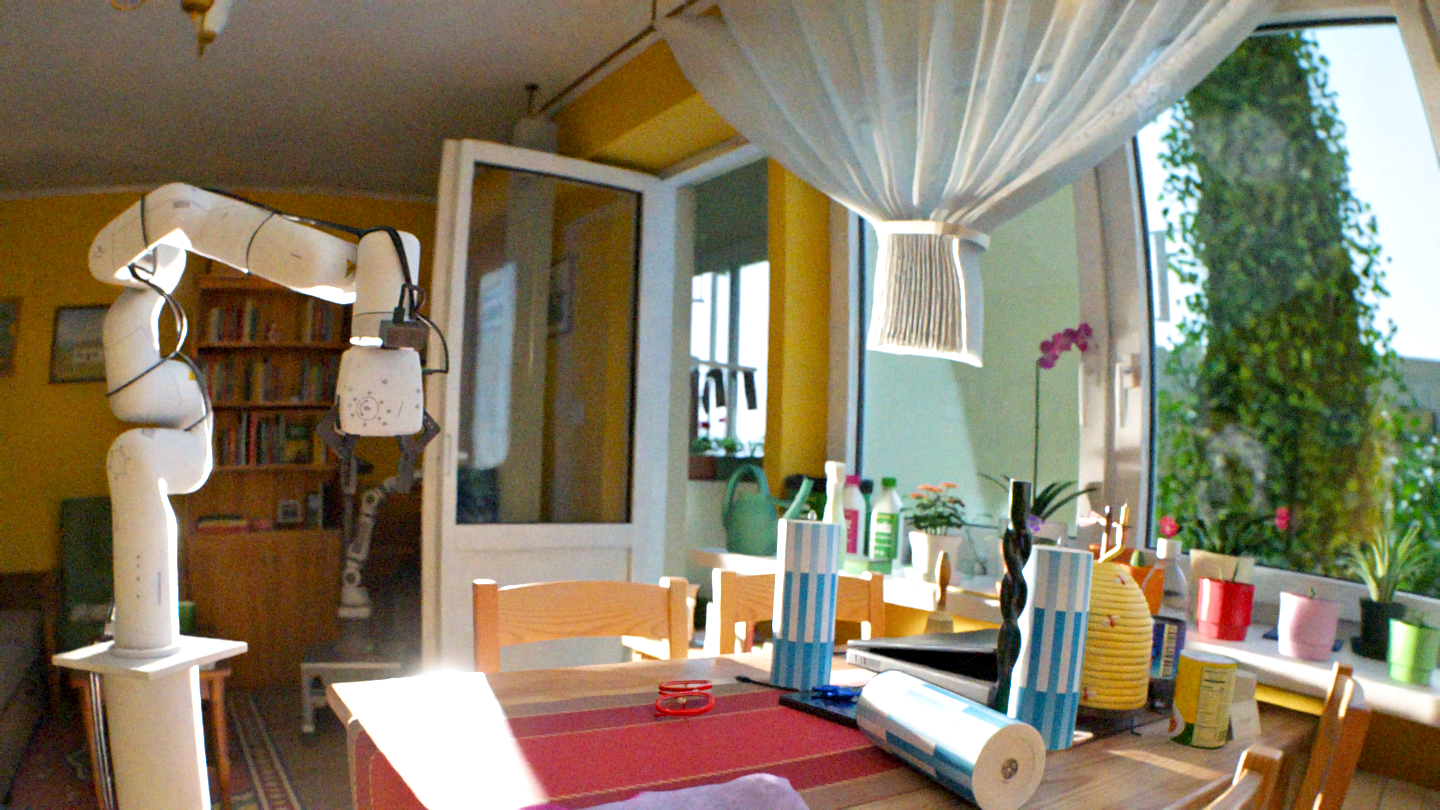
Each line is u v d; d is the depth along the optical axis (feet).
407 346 2.915
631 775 2.455
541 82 9.072
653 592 4.365
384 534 14.291
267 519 12.846
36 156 8.802
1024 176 3.719
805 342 7.393
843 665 4.066
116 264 3.078
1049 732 2.707
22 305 10.551
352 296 3.229
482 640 3.994
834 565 3.453
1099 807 2.189
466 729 2.829
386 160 11.636
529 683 3.513
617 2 7.030
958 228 4.157
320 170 11.791
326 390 12.934
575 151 9.470
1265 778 1.540
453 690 3.347
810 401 7.520
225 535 12.184
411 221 13.640
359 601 10.500
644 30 6.900
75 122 8.098
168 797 3.619
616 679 3.639
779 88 6.904
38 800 7.550
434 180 12.760
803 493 6.352
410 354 3.167
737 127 5.860
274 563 12.672
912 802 2.276
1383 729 3.134
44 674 10.319
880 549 6.144
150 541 3.497
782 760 2.623
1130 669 2.795
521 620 4.103
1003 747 2.112
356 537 10.420
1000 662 2.645
